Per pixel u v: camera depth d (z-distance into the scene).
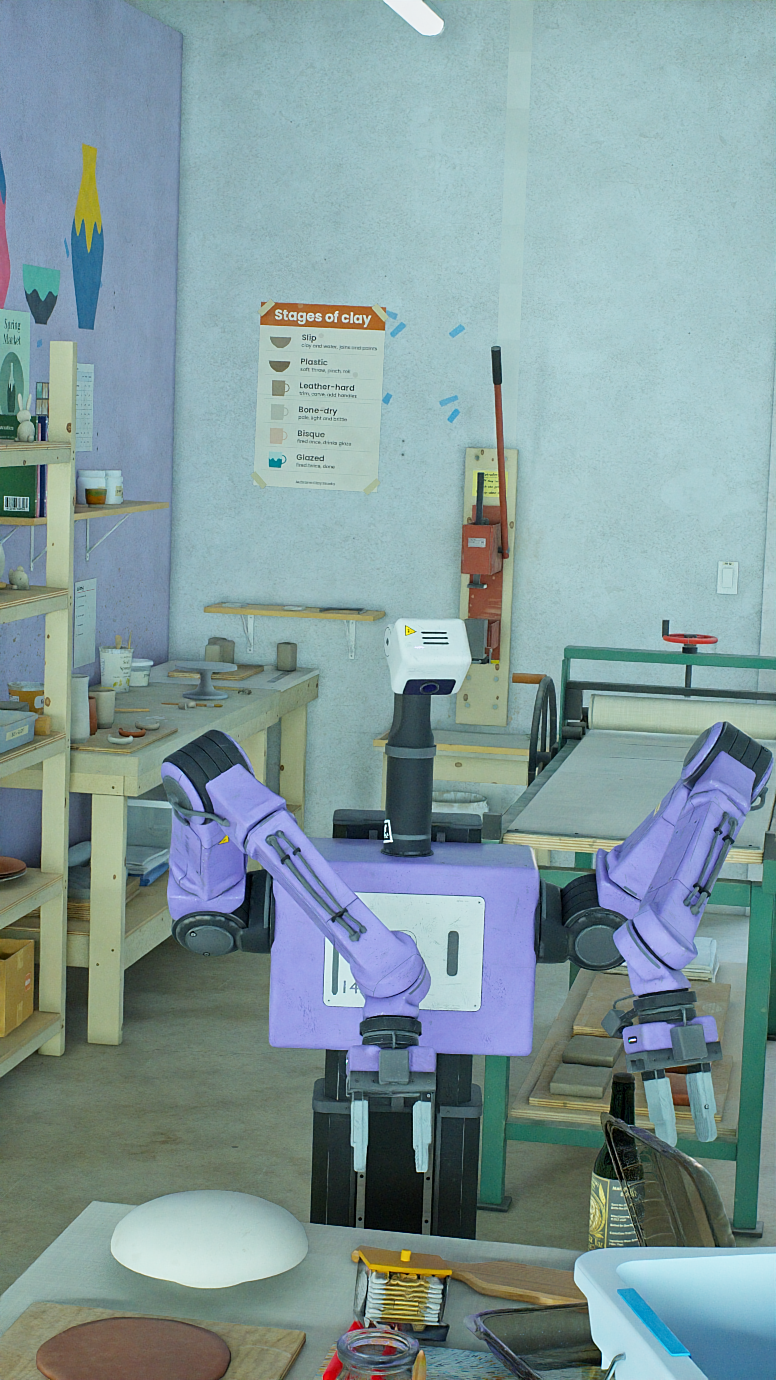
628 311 8.188
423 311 8.327
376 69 8.263
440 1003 2.950
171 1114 5.814
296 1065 6.278
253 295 8.439
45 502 6.537
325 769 8.586
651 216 8.136
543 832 5.043
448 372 8.334
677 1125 5.160
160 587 8.500
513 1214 5.182
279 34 8.315
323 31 8.284
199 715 7.163
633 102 8.105
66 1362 2.326
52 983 6.267
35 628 7.209
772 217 8.058
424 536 8.417
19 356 6.929
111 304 7.758
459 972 2.945
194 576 8.600
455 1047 2.959
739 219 8.080
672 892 2.602
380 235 8.326
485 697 8.402
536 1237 5.044
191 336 8.500
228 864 2.880
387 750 2.979
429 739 2.972
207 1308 2.524
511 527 8.315
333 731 8.564
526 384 8.285
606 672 8.345
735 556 8.212
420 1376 1.963
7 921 5.827
